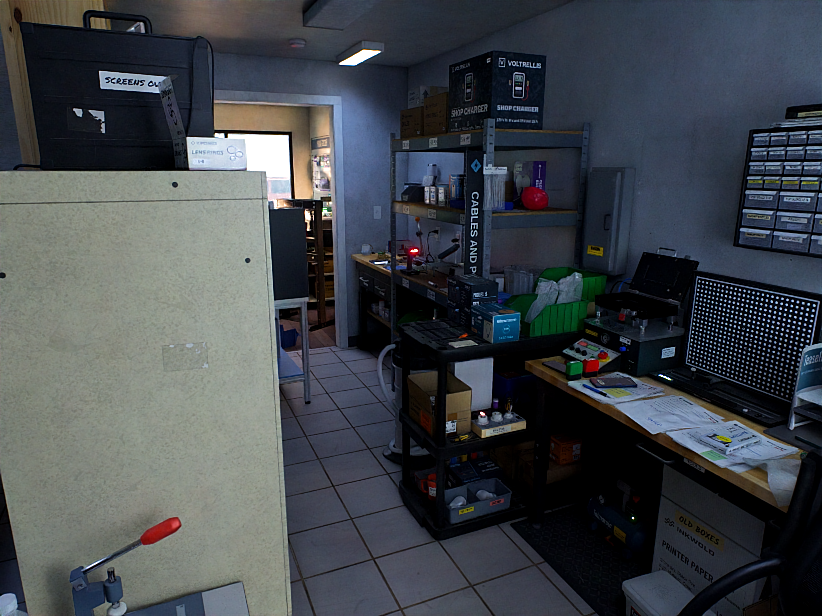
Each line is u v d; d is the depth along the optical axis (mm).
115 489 994
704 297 2171
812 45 1872
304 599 2143
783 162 1922
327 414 3747
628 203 2638
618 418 1943
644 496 2757
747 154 1935
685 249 2407
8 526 2575
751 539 1801
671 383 2133
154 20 3279
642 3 2491
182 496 1046
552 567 2314
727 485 1612
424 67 4511
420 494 2768
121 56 1018
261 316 1030
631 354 2240
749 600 1831
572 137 2832
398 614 2072
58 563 983
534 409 2764
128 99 1036
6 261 854
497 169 2639
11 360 886
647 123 2528
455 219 3006
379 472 3036
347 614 2071
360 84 4663
